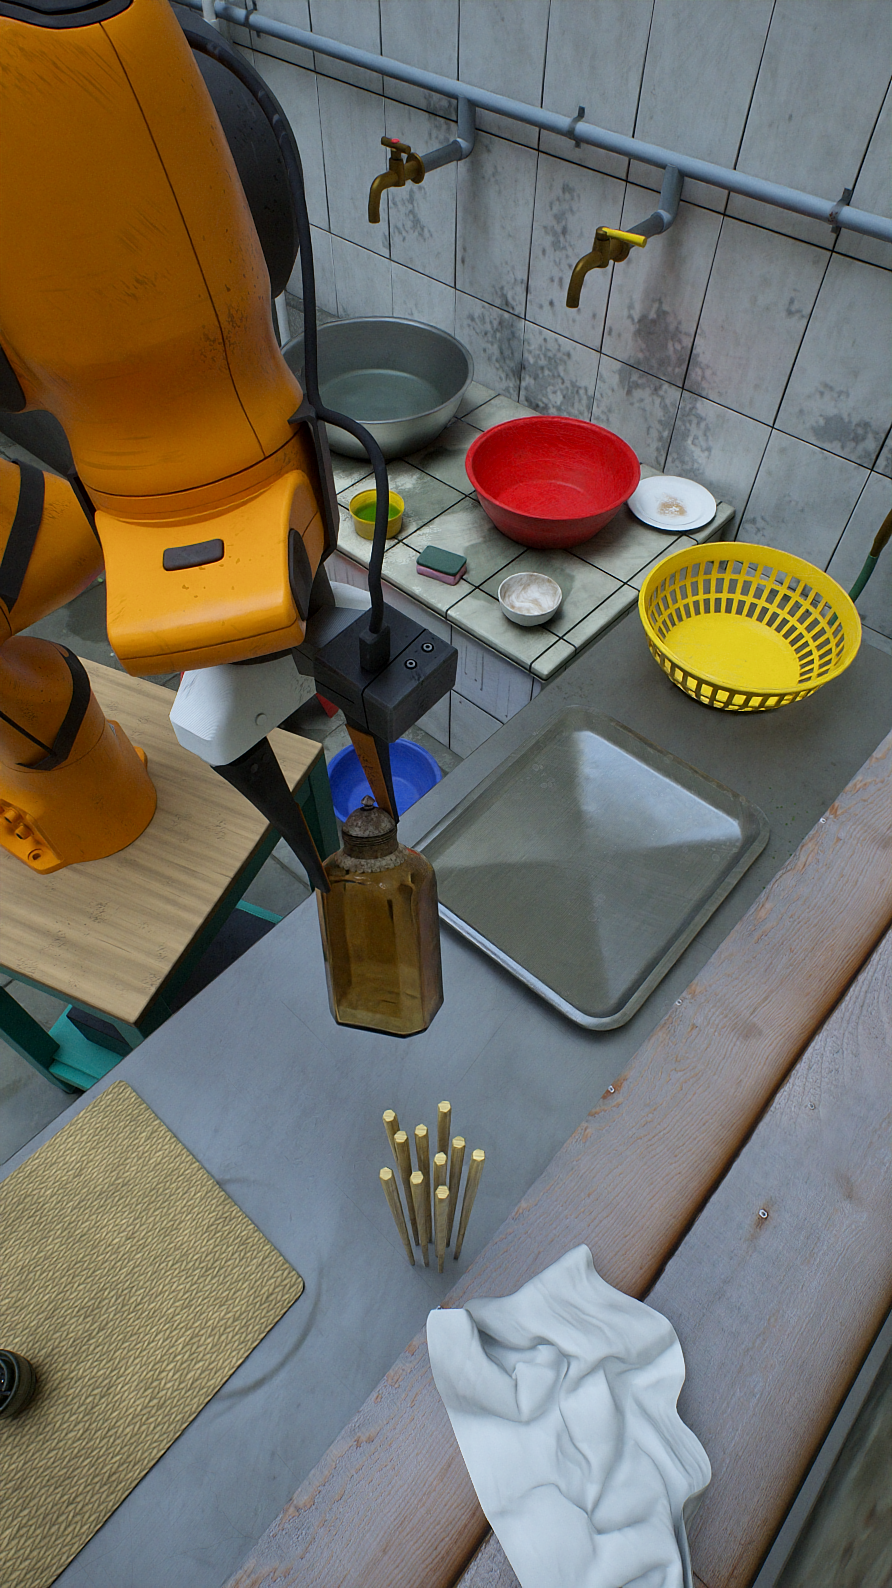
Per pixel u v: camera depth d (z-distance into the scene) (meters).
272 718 0.391
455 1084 0.765
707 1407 0.633
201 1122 0.744
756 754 0.988
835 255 1.414
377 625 0.319
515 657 1.558
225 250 0.266
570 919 0.861
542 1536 0.567
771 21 1.292
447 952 0.839
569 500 1.810
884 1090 0.768
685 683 0.981
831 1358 0.652
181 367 0.274
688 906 0.871
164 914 0.933
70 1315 0.658
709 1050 0.786
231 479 0.301
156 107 0.239
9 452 2.592
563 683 1.047
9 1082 1.517
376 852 0.501
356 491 1.821
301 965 0.829
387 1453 0.615
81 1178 0.713
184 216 0.253
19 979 0.936
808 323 1.505
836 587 1.028
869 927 0.861
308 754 1.064
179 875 0.962
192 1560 0.583
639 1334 0.612
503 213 1.767
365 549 1.713
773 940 0.851
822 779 0.968
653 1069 0.775
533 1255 0.688
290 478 0.312
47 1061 1.384
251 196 0.346
